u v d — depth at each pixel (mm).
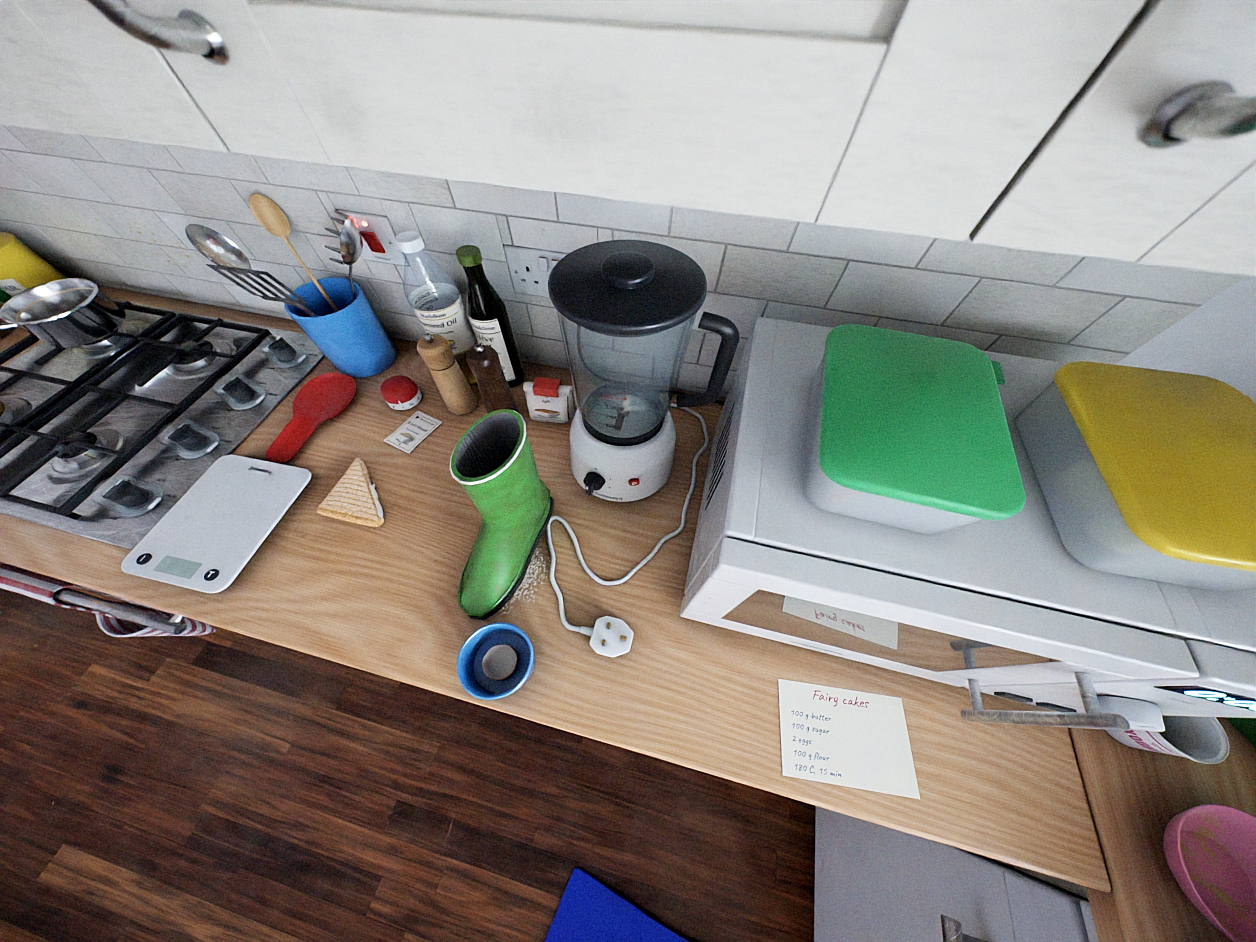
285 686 1302
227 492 663
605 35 173
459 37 185
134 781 1170
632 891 1050
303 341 883
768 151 193
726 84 177
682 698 523
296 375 827
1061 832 453
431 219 626
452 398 737
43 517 653
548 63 185
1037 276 493
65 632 1389
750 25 166
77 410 775
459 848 1094
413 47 192
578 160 216
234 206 696
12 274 874
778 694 525
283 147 249
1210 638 317
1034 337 557
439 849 1093
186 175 666
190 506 649
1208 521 291
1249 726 491
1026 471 400
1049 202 184
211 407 780
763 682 533
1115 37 142
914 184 190
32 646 1365
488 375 653
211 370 832
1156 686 342
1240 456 322
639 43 172
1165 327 507
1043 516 373
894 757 489
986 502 299
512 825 1120
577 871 1063
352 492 665
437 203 601
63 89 252
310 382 793
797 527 367
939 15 147
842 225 212
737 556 354
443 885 1055
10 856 1084
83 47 228
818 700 521
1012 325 550
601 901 1027
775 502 380
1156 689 349
